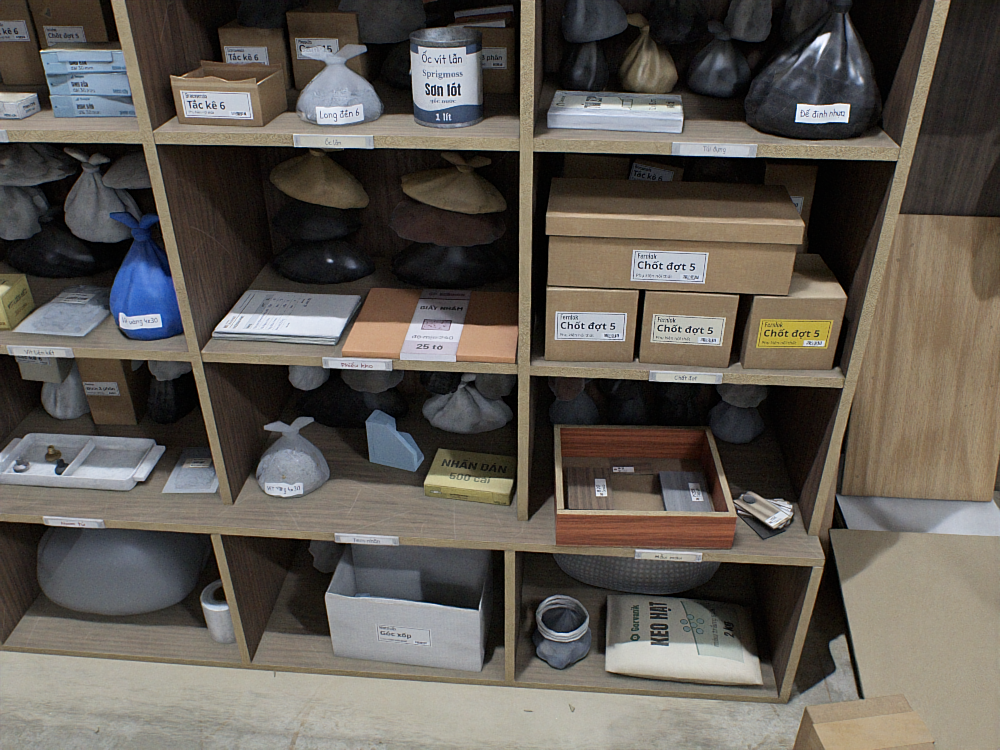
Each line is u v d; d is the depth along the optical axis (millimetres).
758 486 1622
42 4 1384
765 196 1323
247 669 1730
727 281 1287
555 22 1467
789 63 1163
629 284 1305
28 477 1611
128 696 1674
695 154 1170
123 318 1422
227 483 1552
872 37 1270
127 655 1739
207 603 1727
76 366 1797
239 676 1716
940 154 1725
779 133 1183
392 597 1866
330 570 1922
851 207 1340
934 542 1738
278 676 1716
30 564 1843
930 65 1087
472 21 1373
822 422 1448
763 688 1668
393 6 1336
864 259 1272
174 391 1779
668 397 1690
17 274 1514
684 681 1675
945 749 1452
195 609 1843
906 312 1829
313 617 1824
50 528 1913
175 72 1279
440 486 1581
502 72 1366
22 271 1654
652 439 1664
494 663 1722
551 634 1700
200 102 1225
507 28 1331
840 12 1132
